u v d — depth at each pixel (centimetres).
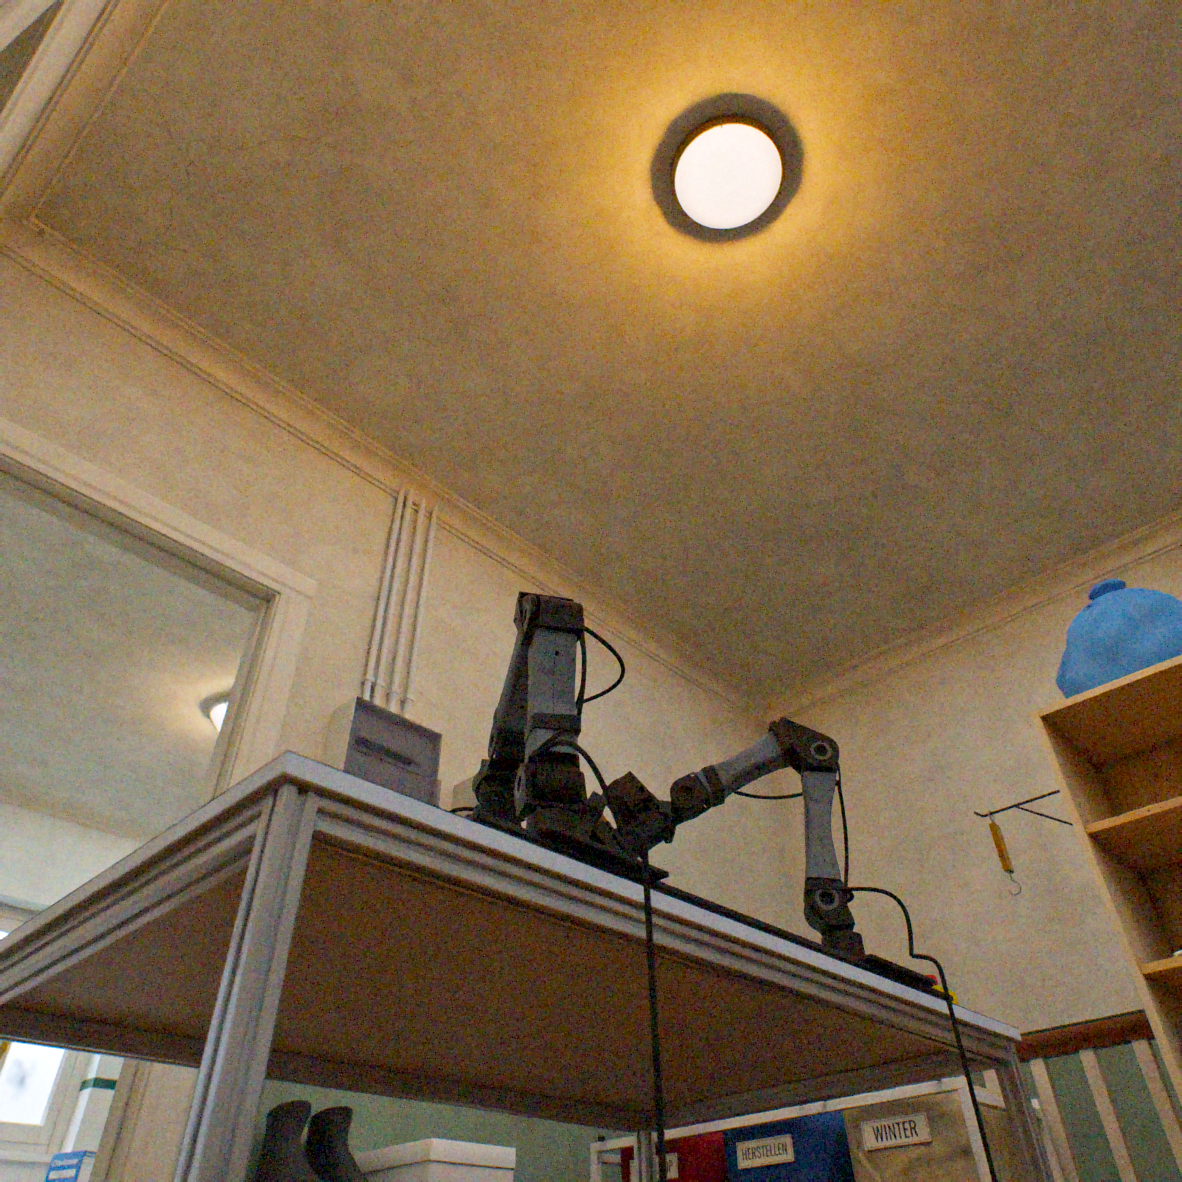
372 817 77.9
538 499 325.9
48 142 221.5
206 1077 60.8
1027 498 333.0
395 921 99.0
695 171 226.8
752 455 312.5
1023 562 361.3
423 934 102.5
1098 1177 269.9
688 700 396.1
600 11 205.9
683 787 159.7
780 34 210.7
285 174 232.5
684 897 105.2
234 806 76.7
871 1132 186.1
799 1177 192.1
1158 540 346.9
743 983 109.5
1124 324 275.5
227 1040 61.0
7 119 156.7
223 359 273.0
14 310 232.3
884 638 398.8
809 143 230.3
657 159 232.4
